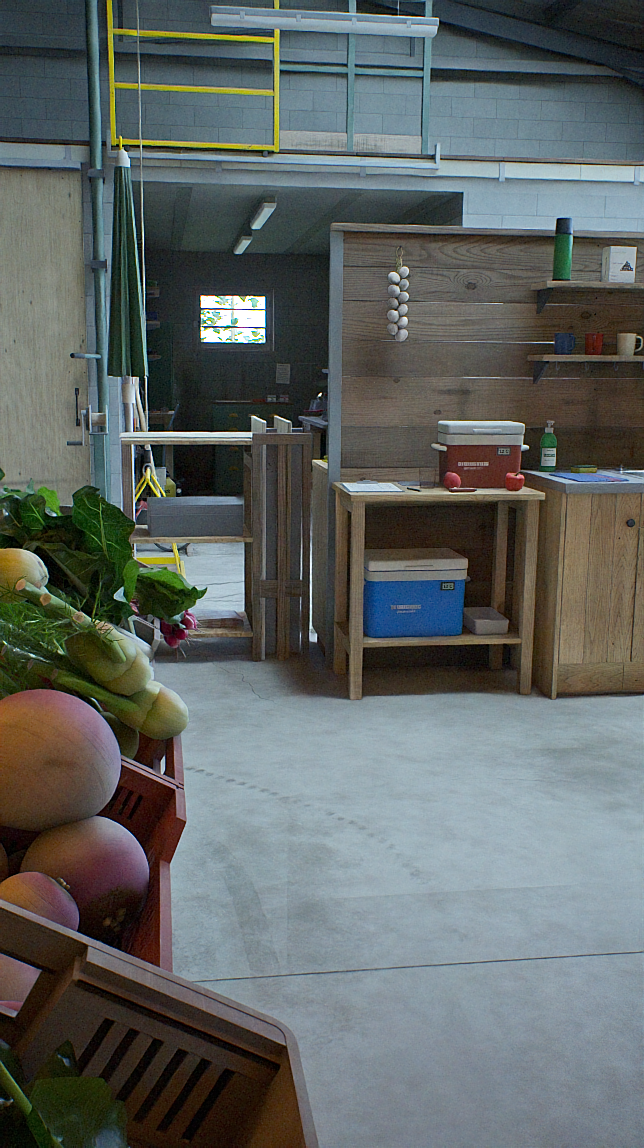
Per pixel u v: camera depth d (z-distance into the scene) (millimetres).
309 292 12151
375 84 11847
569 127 12220
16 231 7343
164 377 11296
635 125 12319
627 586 4547
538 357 4740
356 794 3551
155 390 11307
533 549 4549
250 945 2619
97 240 7351
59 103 11442
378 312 4753
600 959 2576
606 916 2778
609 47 11972
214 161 7436
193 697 4578
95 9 7105
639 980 2491
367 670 5014
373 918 2753
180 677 4872
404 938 2659
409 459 4893
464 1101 2074
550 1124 2015
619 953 2608
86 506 1738
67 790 966
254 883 2933
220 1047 611
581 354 4914
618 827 3319
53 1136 456
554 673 4574
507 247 4781
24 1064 592
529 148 12201
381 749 3974
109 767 993
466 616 4791
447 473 4536
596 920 2757
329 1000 2396
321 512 5121
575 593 4521
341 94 11816
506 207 7813
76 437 7643
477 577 5039
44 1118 461
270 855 3101
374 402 4824
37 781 960
